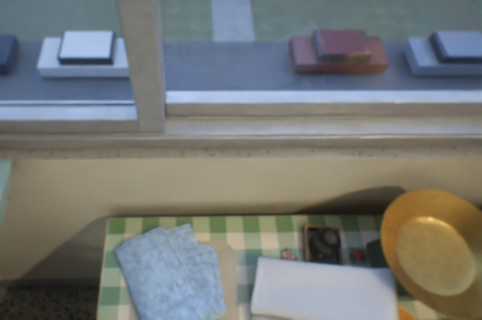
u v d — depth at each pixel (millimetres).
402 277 636
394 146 690
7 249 1084
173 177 727
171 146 672
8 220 896
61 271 1306
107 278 768
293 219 842
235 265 786
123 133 647
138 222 830
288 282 708
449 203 701
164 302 715
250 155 673
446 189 801
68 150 669
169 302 715
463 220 695
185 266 753
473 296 634
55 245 1063
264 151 678
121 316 733
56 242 1041
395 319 625
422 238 696
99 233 987
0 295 1464
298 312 669
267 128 666
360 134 660
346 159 682
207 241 810
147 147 676
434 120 685
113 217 895
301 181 754
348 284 673
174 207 852
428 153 685
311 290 688
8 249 1085
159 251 769
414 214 710
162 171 706
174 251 769
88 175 713
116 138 649
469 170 729
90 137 648
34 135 641
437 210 708
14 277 1363
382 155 680
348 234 828
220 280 765
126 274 757
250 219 840
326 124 674
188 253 784
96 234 993
